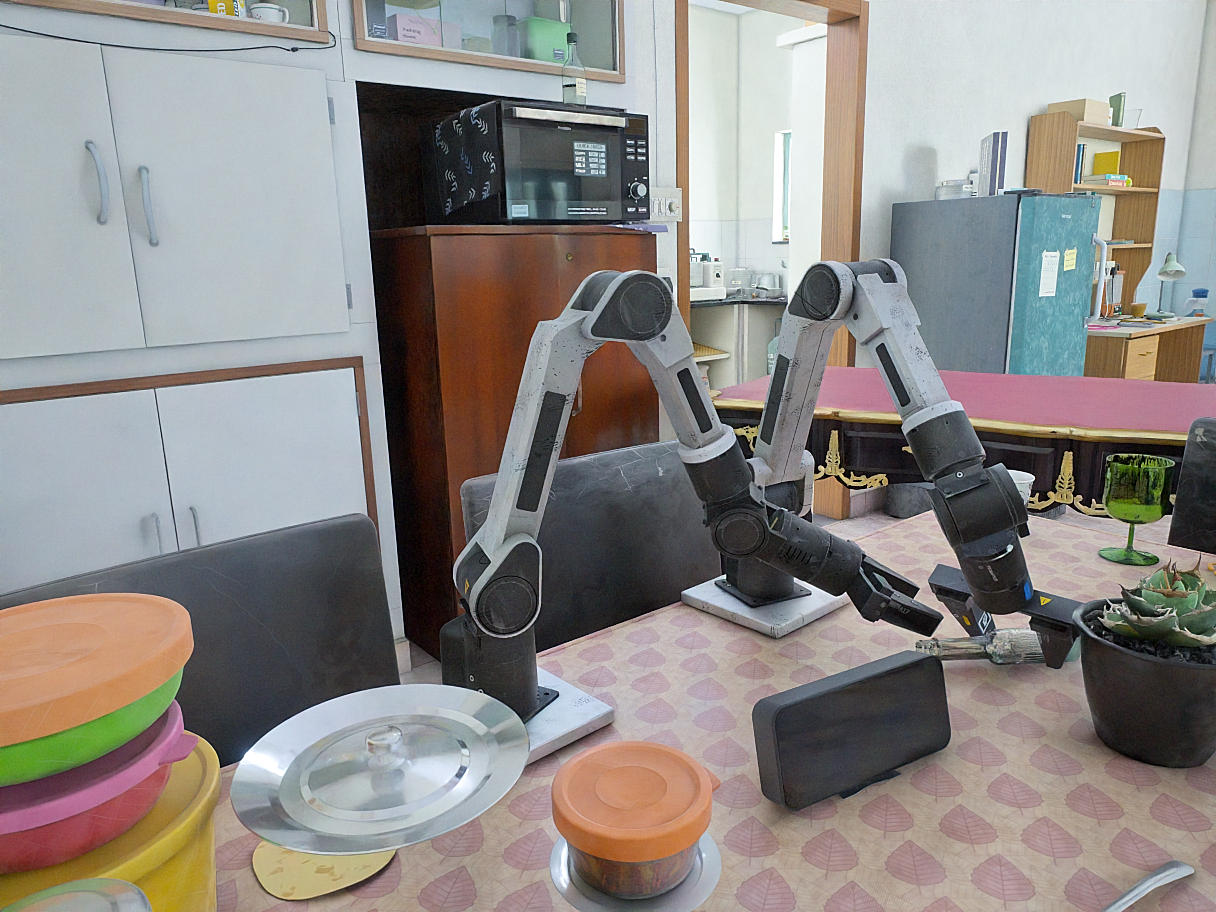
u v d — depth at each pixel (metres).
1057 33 4.285
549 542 1.073
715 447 0.804
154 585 0.763
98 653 0.465
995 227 3.238
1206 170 5.495
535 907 0.582
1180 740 0.696
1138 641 0.731
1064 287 3.361
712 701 0.843
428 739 0.557
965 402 2.212
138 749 0.473
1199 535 1.253
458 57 2.311
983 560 0.786
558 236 2.419
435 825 0.469
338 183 2.184
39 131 1.760
